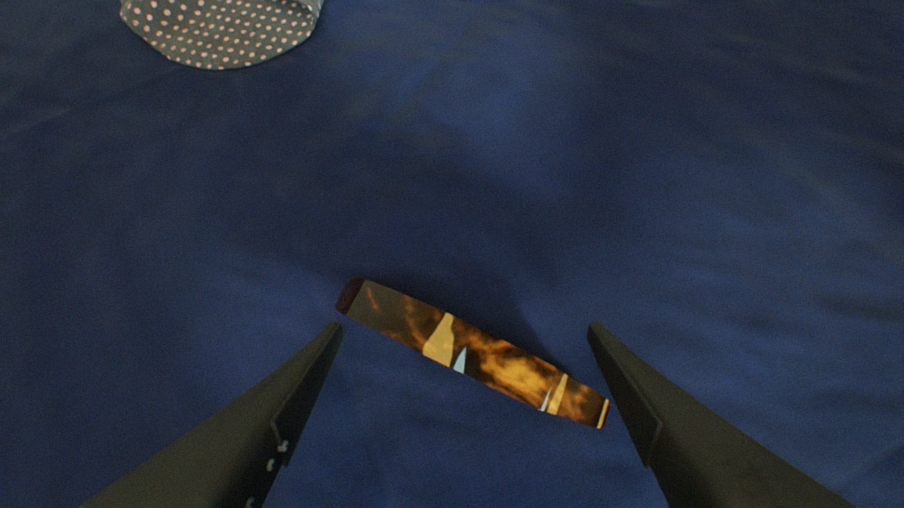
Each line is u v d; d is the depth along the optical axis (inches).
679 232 6.31
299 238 6.59
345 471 5.34
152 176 7.16
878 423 5.25
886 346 5.57
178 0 8.21
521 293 6.09
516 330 5.89
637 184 6.64
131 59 8.20
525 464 5.27
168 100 7.76
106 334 6.17
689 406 3.44
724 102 7.13
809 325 5.72
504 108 7.32
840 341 5.63
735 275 6.03
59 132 7.61
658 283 6.04
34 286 6.51
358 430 5.52
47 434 5.69
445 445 5.40
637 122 7.07
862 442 5.18
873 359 5.52
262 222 6.73
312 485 5.30
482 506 5.13
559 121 7.16
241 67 7.92
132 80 7.99
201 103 7.70
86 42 8.43
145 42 8.35
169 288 6.39
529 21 8.04
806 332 5.69
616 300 5.98
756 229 6.27
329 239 6.56
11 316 6.35
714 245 6.21
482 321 5.96
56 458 5.57
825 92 7.11
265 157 7.19
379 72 7.76
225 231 6.70
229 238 6.65
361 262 6.39
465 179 6.83
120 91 7.90
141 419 5.70
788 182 6.53
